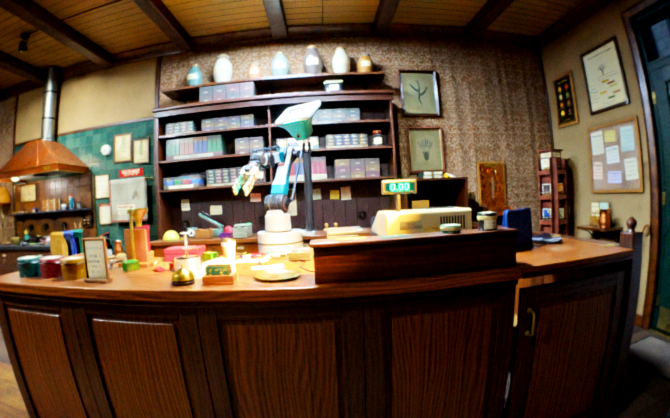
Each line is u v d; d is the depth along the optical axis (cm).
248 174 164.7
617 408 111.0
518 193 306.2
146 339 97.8
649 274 179.2
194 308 97.4
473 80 301.1
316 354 99.1
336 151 283.2
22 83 280.1
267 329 98.5
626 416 102.5
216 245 258.4
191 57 293.6
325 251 97.7
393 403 100.5
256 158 173.2
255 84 282.7
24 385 97.1
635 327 186.2
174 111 267.6
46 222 293.7
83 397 97.8
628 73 185.2
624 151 204.0
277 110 295.6
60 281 100.2
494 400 101.2
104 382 98.9
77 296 92.9
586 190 258.5
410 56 298.8
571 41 245.9
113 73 292.0
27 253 243.2
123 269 122.4
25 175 242.8
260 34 290.4
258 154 174.0
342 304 98.4
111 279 103.1
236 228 257.5
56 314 97.5
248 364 98.8
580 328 101.4
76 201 294.0
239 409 99.4
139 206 287.8
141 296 93.4
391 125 274.0
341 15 272.9
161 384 98.5
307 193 199.5
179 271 100.2
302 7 255.8
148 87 293.9
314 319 99.5
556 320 100.9
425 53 298.9
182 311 97.4
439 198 302.1
